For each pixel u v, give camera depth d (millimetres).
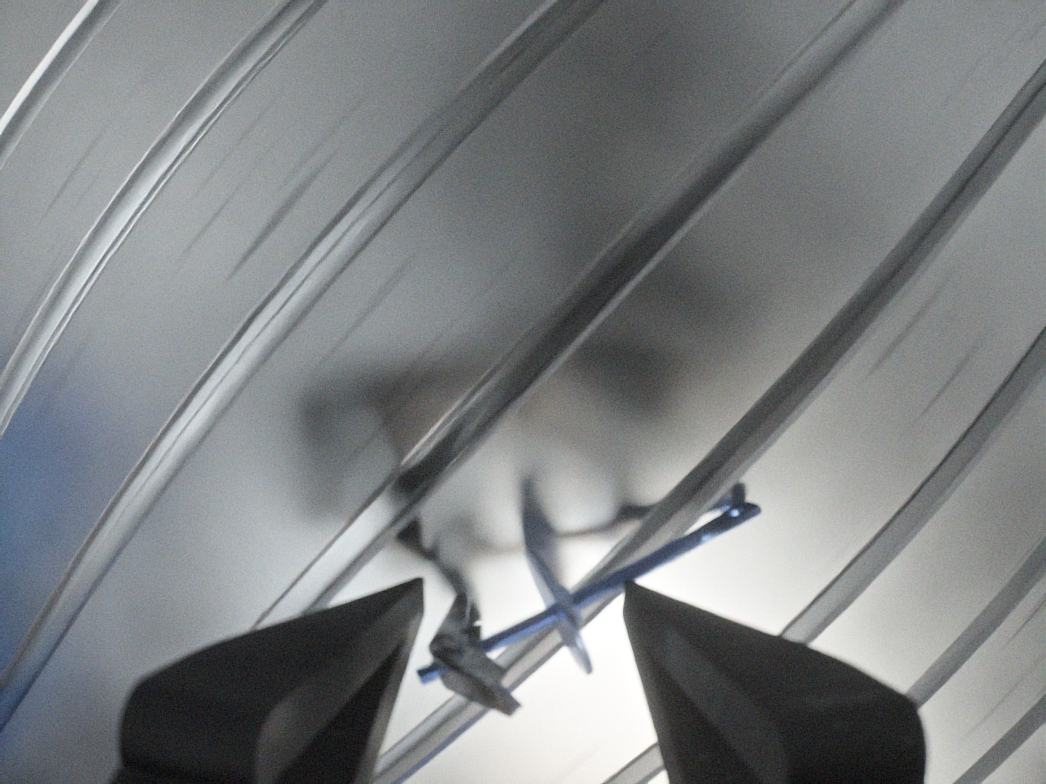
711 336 146
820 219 142
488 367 147
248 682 72
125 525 166
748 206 142
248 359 159
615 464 150
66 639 158
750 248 143
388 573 154
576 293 157
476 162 141
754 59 138
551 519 152
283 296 152
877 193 141
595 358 147
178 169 141
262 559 154
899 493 151
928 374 147
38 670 162
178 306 146
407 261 144
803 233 143
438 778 162
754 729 69
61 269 144
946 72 137
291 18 144
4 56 137
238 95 140
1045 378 147
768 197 142
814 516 151
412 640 128
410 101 140
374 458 150
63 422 150
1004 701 160
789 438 149
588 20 137
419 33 137
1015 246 142
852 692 69
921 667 157
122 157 141
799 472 150
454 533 152
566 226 143
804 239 143
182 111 140
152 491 164
